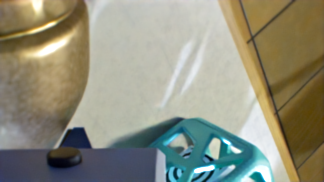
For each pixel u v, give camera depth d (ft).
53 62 0.452
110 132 1.384
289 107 6.022
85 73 0.514
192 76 1.486
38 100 0.457
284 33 5.474
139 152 0.331
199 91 1.526
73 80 0.487
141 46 1.338
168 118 1.492
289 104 5.999
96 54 1.265
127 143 1.434
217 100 1.587
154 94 1.426
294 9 5.423
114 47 1.289
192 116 1.548
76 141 0.523
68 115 0.508
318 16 5.706
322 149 6.808
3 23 0.410
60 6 0.448
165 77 1.426
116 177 0.296
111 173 0.301
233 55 1.554
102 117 1.349
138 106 1.408
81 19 0.483
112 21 1.257
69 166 0.309
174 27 1.379
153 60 1.379
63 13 0.456
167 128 1.505
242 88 1.635
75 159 0.310
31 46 0.429
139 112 1.418
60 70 0.463
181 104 1.502
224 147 1.470
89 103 1.308
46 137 0.498
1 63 0.417
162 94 1.443
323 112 6.491
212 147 1.656
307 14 5.581
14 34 0.423
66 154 0.312
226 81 1.579
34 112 0.460
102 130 1.365
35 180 0.293
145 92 1.404
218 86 1.566
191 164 1.374
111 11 1.245
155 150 0.334
